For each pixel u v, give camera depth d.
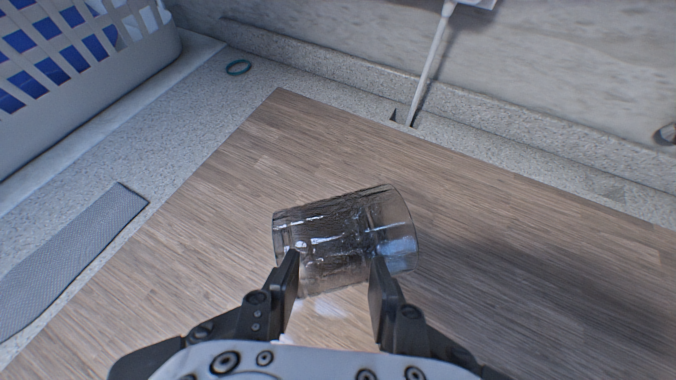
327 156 0.284
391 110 0.330
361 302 0.203
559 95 0.248
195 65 0.384
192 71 0.378
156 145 0.297
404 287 0.209
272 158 0.282
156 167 0.279
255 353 0.064
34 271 0.214
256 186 0.262
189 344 0.078
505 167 0.281
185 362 0.060
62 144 0.297
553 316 0.198
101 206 0.248
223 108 0.332
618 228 0.238
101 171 0.276
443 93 0.295
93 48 0.314
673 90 0.203
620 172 0.269
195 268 0.217
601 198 0.260
